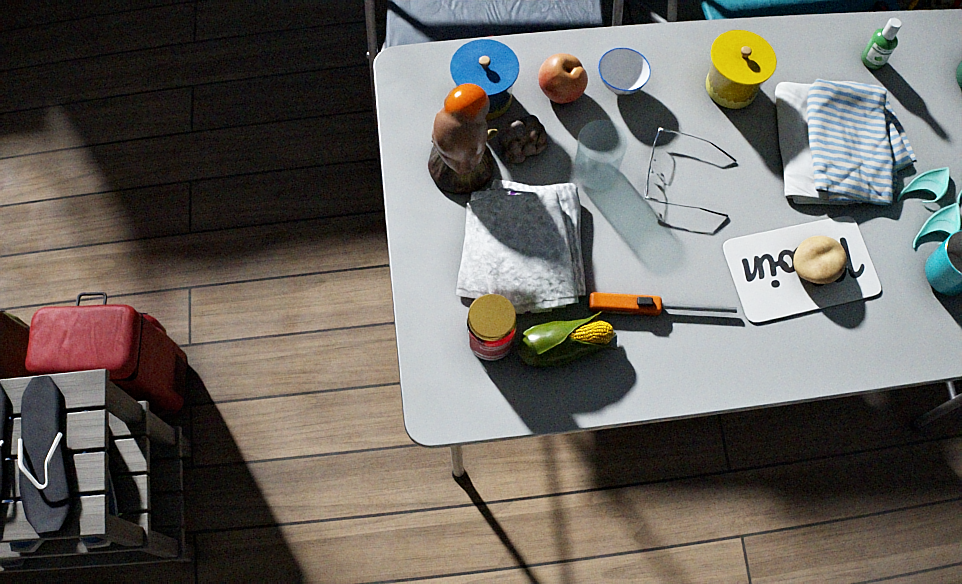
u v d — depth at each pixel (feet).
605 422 4.332
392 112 4.947
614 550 6.339
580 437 6.633
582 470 6.546
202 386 6.768
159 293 7.037
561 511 6.440
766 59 4.719
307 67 7.790
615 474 6.534
